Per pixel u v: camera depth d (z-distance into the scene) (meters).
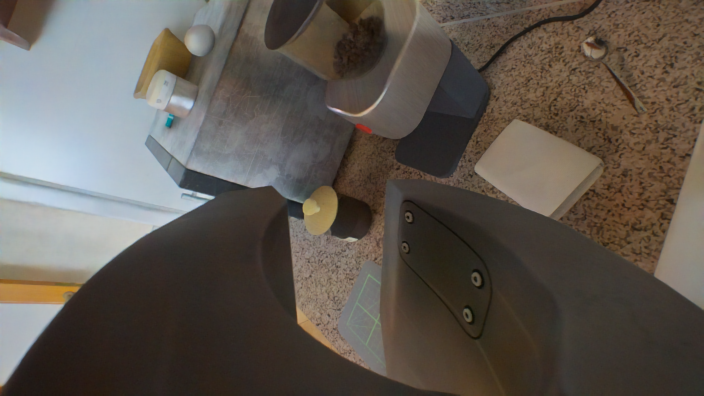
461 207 0.065
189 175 0.454
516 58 0.426
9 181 0.714
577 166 0.317
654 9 0.329
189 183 0.456
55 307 1.792
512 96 0.415
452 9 0.495
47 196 0.759
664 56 0.312
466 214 0.060
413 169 0.500
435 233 0.067
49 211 1.794
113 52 0.768
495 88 0.436
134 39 0.786
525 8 0.434
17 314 1.703
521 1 0.426
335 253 0.577
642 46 0.327
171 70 0.611
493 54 0.454
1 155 0.695
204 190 0.472
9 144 0.698
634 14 0.341
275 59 0.488
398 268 0.085
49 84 0.714
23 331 1.753
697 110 0.284
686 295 0.220
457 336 0.065
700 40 0.296
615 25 0.351
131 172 0.852
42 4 0.677
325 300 0.562
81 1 0.712
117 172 0.832
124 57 0.783
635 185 0.301
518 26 0.437
